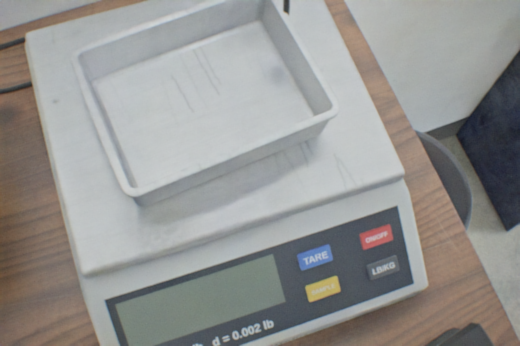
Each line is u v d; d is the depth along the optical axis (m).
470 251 0.594
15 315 0.545
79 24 0.544
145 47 0.513
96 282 0.477
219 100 0.518
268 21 0.534
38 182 0.595
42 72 0.523
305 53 0.493
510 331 0.566
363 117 0.525
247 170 0.500
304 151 0.509
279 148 0.496
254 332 0.506
